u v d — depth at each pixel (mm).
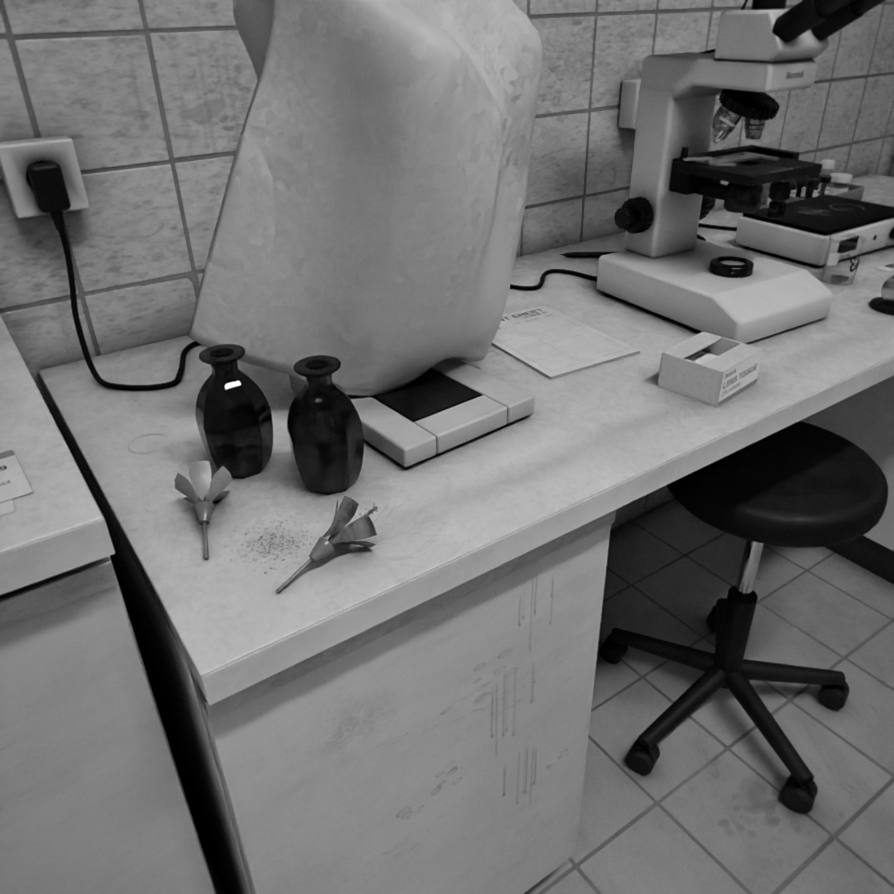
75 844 634
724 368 851
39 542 478
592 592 847
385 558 643
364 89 632
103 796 630
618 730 1418
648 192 1122
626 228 1146
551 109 1305
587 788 1315
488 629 762
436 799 836
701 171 1004
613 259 1159
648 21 1348
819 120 1751
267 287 761
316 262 746
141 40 916
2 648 526
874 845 1216
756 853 1209
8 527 489
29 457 566
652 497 2000
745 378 890
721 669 1392
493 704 824
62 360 1013
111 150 945
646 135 1095
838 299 1162
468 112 635
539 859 1052
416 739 768
